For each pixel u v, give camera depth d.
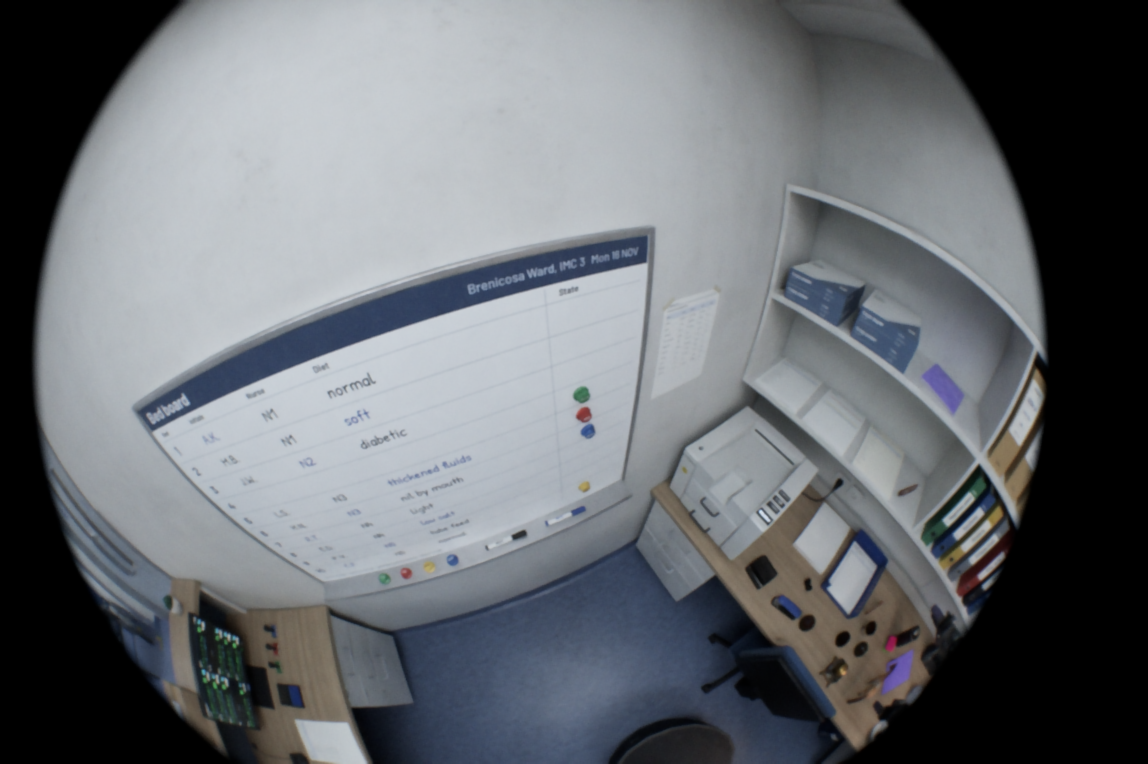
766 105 0.476
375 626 1.096
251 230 0.279
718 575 0.871
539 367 0.596
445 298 0.451
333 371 0.427
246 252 0.289
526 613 1.392
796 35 0.346
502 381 0.577
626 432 0.854
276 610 0.723
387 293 0.405
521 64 0.312
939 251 0.252
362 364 0.444
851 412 0.788
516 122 0.362
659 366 0.780
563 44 0.308
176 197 0.179
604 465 0.903
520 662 1.144
